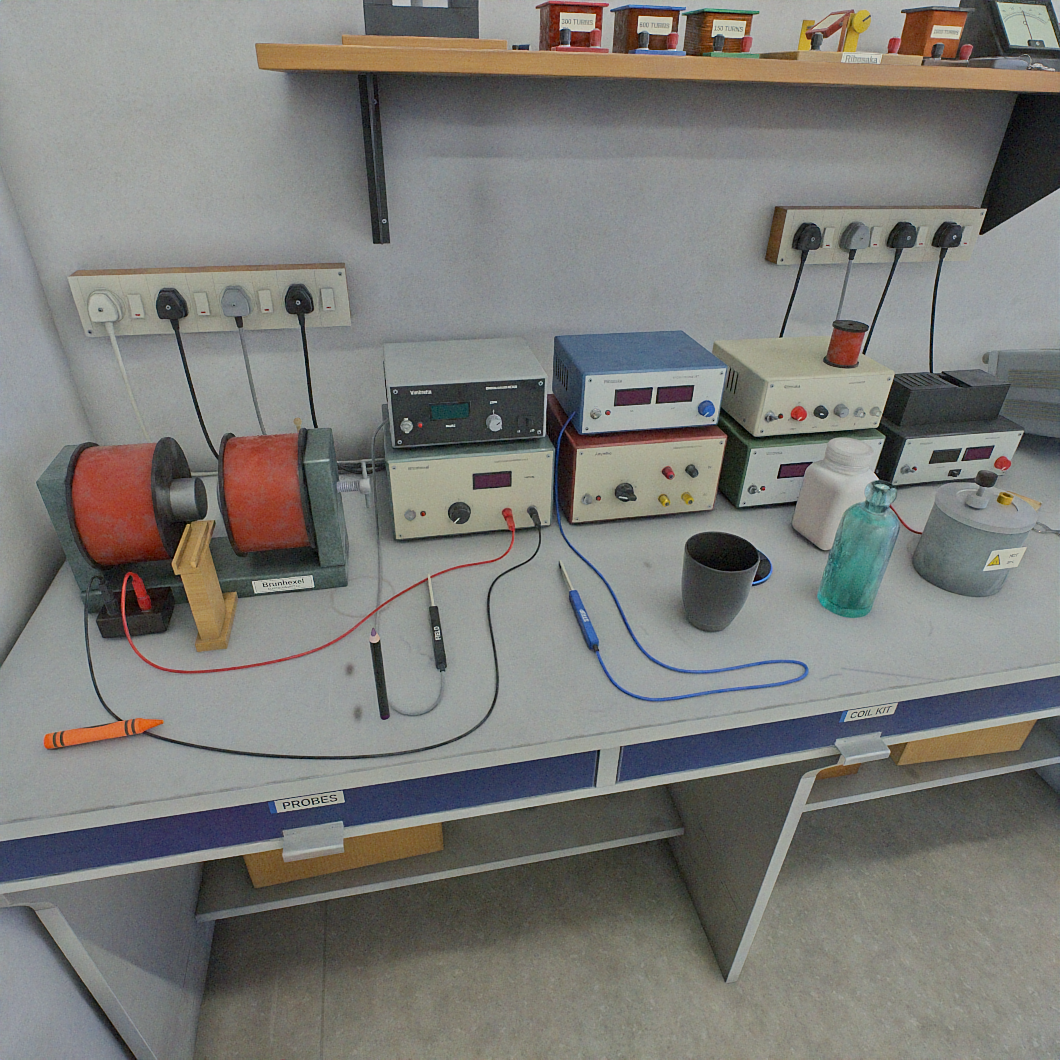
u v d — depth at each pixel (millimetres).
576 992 1207
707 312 1155
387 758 647
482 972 1231
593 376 881
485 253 1033
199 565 714
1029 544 976
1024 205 1084
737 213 1077
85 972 828
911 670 758
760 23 943
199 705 696
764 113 1006
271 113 887
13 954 729
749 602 854
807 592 873
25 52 805
